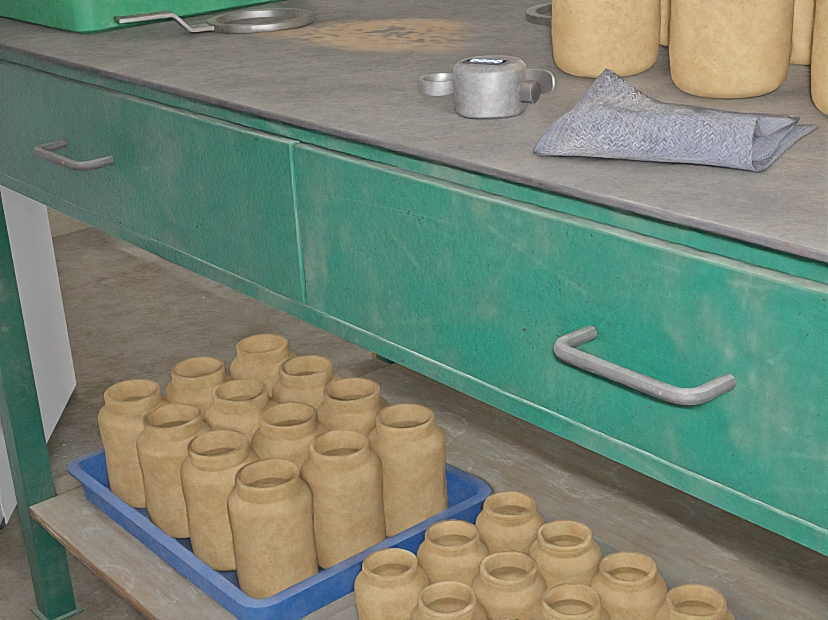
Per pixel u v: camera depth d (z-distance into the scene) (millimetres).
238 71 1007
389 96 892
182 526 1511
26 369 1579
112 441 1559
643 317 695
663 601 1209
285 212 949
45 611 1696
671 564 1427
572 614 1152
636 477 1610
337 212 896
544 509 1551
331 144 883
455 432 1751
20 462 1606
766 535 1470
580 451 1681
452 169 790
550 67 954
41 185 1297
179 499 1498
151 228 1130
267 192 961
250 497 1340
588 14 884
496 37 1083
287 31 1171
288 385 1598
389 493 1466
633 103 775
